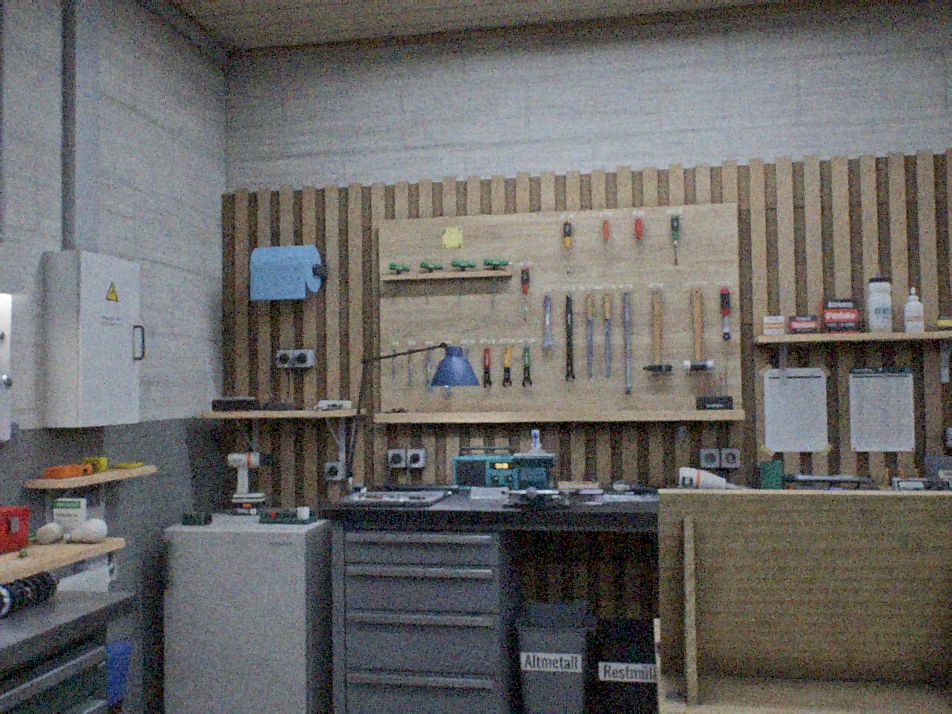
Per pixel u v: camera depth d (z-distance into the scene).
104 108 2.883
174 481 3.265
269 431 3.595
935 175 3.196
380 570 2.826
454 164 3.554
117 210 2.943
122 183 2.975
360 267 3.550
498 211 3.458
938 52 3.247
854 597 1.246
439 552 2.829
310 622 2.973
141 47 3.108
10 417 2.423
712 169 3.335
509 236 3.409
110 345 2.679
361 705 2.858
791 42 3.339
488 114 3.536
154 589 3.117
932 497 1.159
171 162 3.296
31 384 2.509
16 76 2.475
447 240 3.451
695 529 1.236
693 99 3.397
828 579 1.239
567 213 3.372
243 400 3.353
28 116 2.521
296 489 3.586
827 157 3.303
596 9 3.372
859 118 3.288
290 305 3.597
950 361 3.169
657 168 3.412
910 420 3.168
